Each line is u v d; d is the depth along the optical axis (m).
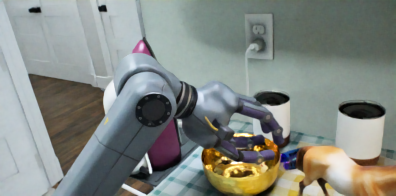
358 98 0.779
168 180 0.660
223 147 0.545
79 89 3.927
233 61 0.934
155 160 0.704
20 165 1.941
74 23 3.714
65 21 3.807
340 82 0.788
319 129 0.869
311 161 0.483
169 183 0.650
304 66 0.822
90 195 0.427
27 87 1.953
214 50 0.956
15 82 1.878
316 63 0.802
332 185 0.457
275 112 0.677
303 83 0.842
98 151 0.408
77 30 3.735
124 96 0.412
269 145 0.642
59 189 0.451
